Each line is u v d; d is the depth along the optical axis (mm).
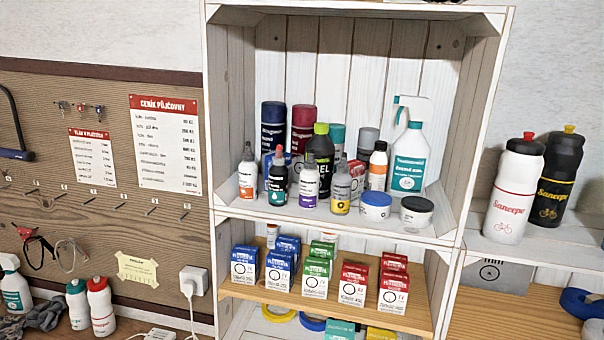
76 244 1225
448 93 867
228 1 652
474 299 896
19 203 1302
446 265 750
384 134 934
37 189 1256
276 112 902
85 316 1325
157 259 1242
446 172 864
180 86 1009
